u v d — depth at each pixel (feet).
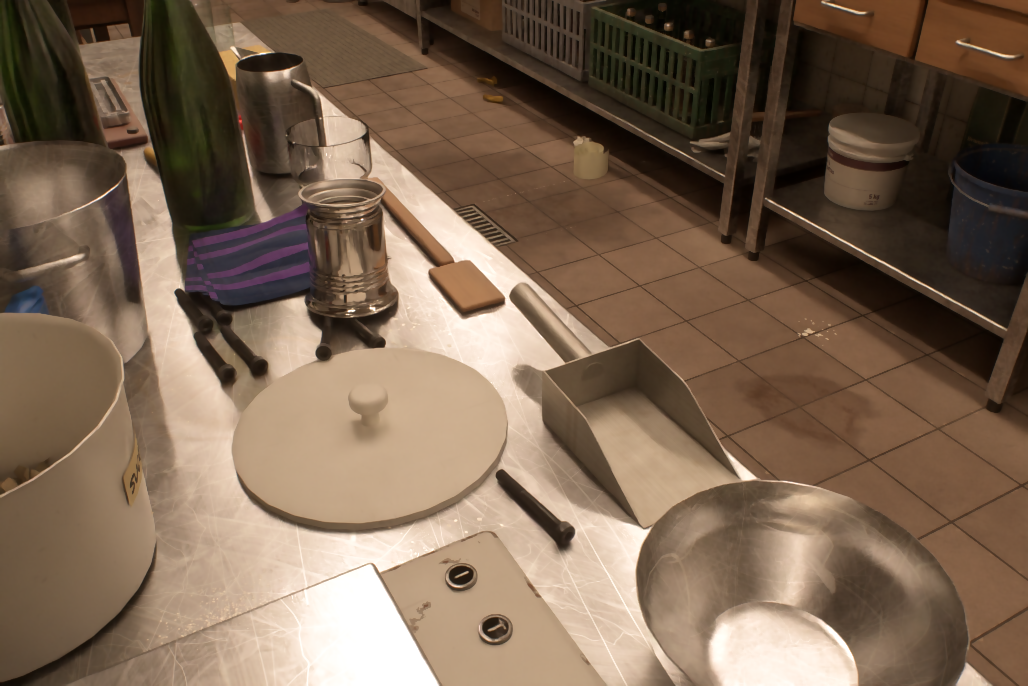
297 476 2.026
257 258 2.854
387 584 1.620
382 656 1.445
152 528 1.867
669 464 2.084
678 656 1.580
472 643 1.514
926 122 8.765
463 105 12.162
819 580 1.731
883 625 1.632
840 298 7.991
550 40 11.180
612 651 1.673
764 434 6.483
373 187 2.603
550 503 1.992
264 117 3.324
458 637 1.524
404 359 2.395
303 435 2.143
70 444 2.012
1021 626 5.086
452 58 13.883
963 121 8.704
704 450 2.123
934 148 9.072
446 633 1.531
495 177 10.219
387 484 2.001
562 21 10.804
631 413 2.240
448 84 12.882
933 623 1.559
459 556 1.673
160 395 2.333
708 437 2.104
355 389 2.147
